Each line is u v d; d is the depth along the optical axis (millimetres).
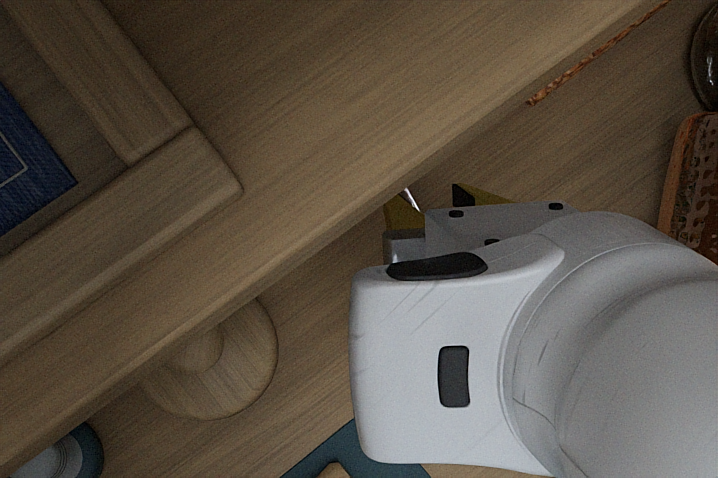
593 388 373
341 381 726
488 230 520
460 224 527
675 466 335
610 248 425
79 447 692
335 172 385
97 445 697
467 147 743
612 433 359
